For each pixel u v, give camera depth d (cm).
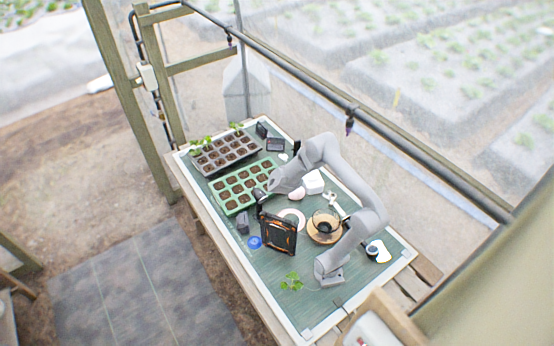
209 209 128.3
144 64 134.9
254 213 125.1
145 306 175.6
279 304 99.7
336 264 95.5
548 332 10.5
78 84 353.9
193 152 140.2
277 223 98.8
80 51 369.8
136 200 233.8
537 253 13.3
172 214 224.0
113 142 283.8
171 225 216.7
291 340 94.2
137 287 184.1
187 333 165.0
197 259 197.8
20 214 224.4
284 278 106.1
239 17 163.5
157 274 190.3
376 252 104.8
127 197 236.0
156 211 226.1
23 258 175.7
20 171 259.2
